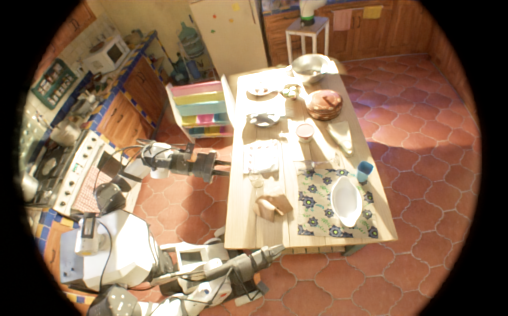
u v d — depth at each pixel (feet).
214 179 7.025
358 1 6.554
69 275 1.826
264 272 5.053
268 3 7.461
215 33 7.499
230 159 7.349
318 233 2.771
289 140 3.785
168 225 6.445
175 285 4.278
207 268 2.189
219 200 6.534
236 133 4.209
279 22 7.440
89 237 1.726
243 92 4.920
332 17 7.153
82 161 5.181
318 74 4.102
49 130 5.841
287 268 4.982
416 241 4.530
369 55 8.565
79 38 6.976
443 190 4.971
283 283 4.807
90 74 7.610
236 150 3.954
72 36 5.709
